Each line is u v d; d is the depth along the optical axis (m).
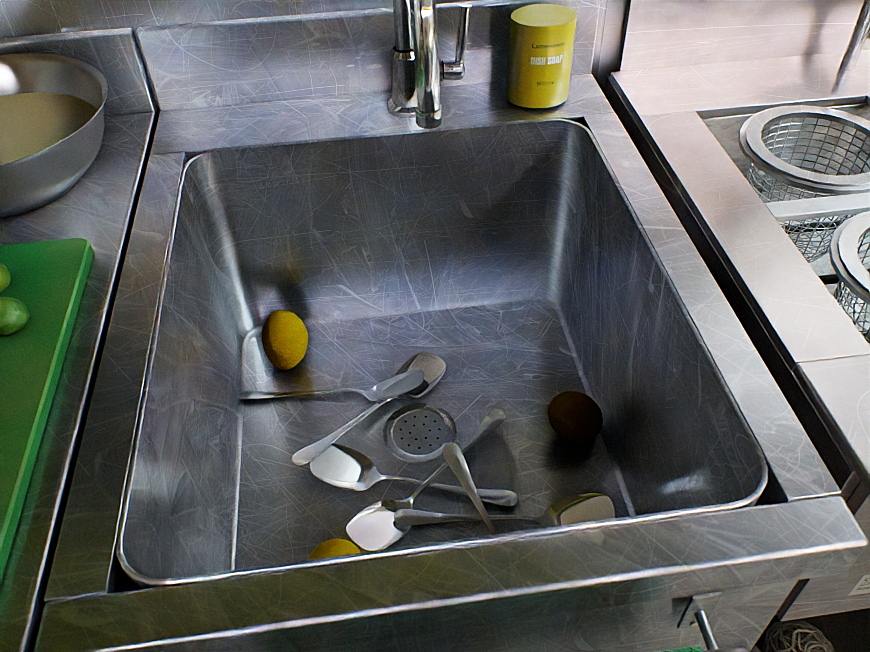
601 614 0.549
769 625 1.150
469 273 1.052
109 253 0.747
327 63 0.929
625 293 0.812
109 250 0.750
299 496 0.871
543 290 1.087
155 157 0.867
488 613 0.508
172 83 0.920
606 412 0.914
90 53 0.878
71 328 0.668
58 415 0.605
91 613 0.489
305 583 0.501
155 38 0.880
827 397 0.601
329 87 0.951
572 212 0.972
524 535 0.522
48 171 0.743
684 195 0.806
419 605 0.489
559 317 1.067
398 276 1.039
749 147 0.854
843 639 1.133
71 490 0.555
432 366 0.990
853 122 0.882
